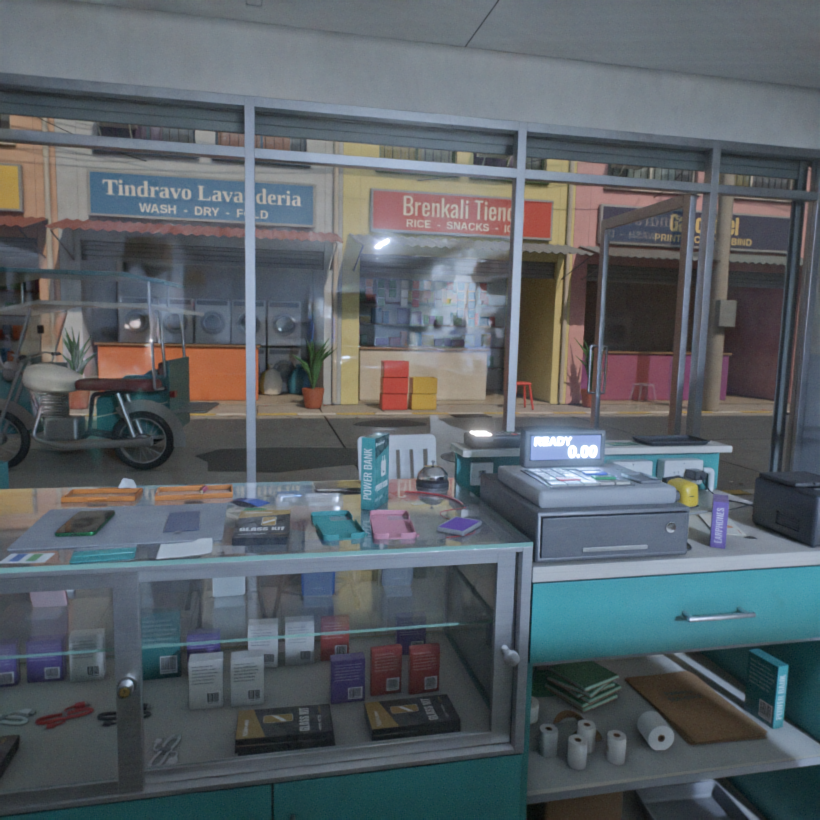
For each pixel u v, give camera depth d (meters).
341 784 1.249
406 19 3.063
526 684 1.328
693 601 1.367
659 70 3.579
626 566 1.321
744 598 1.393
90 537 1.230
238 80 3.142
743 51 3.322
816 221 3.893
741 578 1.385
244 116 3.167
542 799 1.382
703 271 3.790
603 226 4.848
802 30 3.079
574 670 1.763
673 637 1.367
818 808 1.584
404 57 3.290
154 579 1.152
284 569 1.199
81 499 1.478
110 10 2.995
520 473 1.457
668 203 4.042
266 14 3.045
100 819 1.161
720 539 1.416
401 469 3.427
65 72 2.986
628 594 1.332
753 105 3.720
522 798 1.357
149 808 1.177
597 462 1.552
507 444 1.773
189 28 3.071
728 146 3.717
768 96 3.733
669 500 1.364
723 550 1.406
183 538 1.236
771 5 2.853
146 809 1.176
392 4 2.924
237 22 3.111
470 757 1.299
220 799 1.203
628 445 1.862
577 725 1.625
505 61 3.398
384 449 1.503
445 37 3.243
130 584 1.127
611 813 1.588
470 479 1.794
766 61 3.437
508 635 1.310
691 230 3.849
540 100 3.460
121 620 1.131
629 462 1.854
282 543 1.225
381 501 1.505
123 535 1.246
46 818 1.141
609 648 1.338
